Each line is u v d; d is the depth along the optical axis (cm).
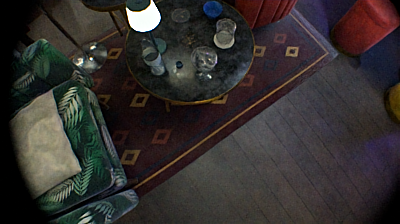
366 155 113.5
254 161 109.1
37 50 58.6
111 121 111.1
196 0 90.0
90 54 120.3
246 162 108.7
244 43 83.4
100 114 86.9
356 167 110.7
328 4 154.8
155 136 110.0
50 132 57.5
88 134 66.9
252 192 103.5
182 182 103.2
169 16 85.9
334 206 102.6
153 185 101.4
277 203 102.2
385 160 112.8
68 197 58.4
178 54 79.7
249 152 110.6
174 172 104.3
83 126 67.2
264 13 101.1
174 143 109.3
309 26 143.7
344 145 114.9
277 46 135.2
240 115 117.1
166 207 98.5
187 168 105.8
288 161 110.1
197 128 112.9
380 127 120.4
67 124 66.4
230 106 118.6
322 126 118.2
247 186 104.4
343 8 155.0
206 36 83.4
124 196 68.4
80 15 136.2
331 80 129.6
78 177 60.7
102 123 84.3
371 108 124.7
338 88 127.9
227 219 98.3
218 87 75.9
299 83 126.6
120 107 114.3
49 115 60.5
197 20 86.0
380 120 122.1
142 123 112.0
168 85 74.9
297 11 148.0
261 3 92.2
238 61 80.2
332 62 134.7
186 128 112.5
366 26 108.2
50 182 53.5
